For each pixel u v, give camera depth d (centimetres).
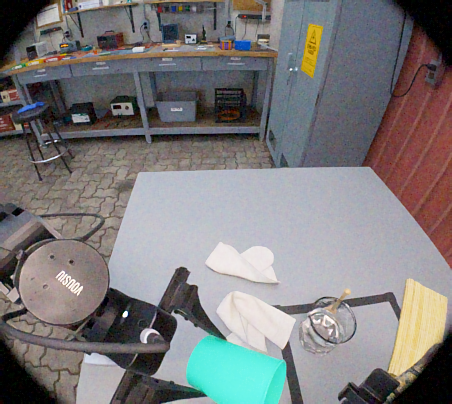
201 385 23.6
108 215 167.1
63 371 91.4
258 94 288.9
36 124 223.8
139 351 10.7
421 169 105.7
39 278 14.2
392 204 71.3
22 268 13.9
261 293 49.3
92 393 33.9
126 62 192.7
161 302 25.2
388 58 104.5
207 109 281.0
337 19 93.2
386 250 57.7
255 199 71.9
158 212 67.0
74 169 210.5
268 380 20.8
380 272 52.9
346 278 51.9
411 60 103.2
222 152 236.2
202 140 254.7
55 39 224.9
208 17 228.0
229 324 42.5
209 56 194.9
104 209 171.7
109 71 196.3
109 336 16.5
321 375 37.3
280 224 64.3
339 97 118.7
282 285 50.7
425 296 46.6
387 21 92.1
